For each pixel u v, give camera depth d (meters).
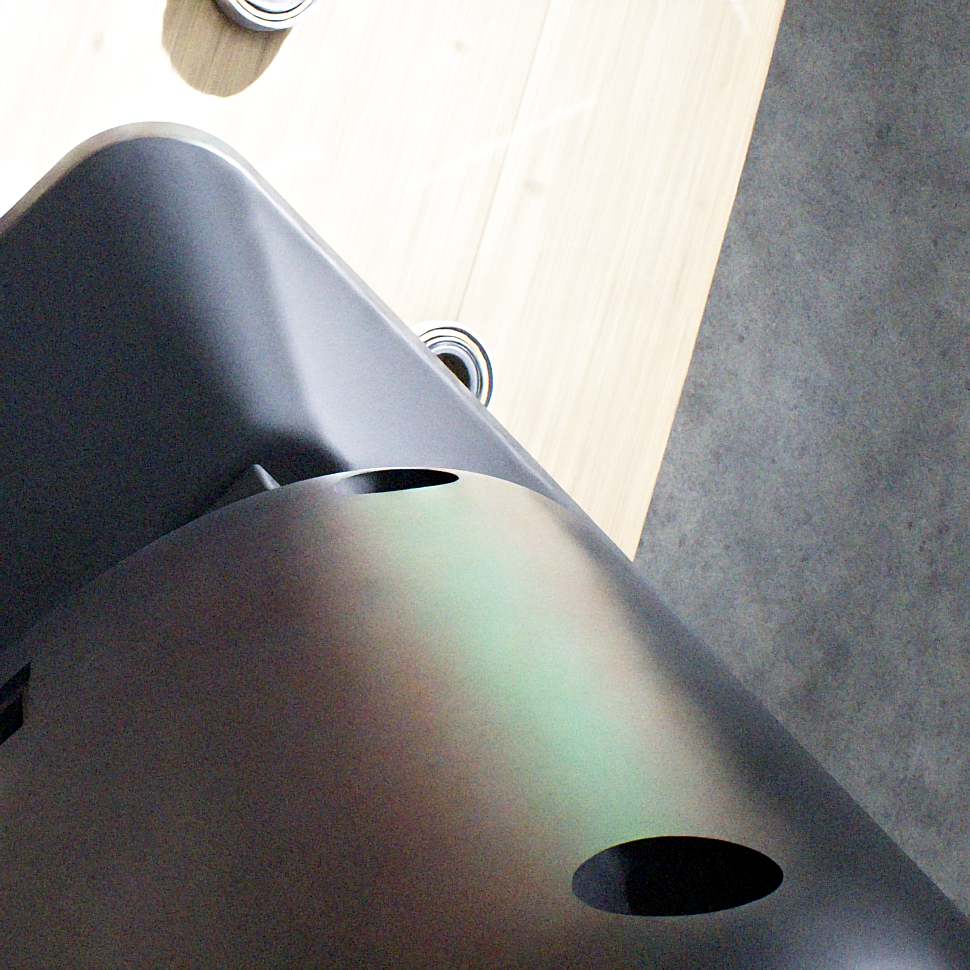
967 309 1.614
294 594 0.127
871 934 0.079
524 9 0.590
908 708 1.590
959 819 1.612
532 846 0.087
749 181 1.533
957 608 1.610
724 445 1.523
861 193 1.574
